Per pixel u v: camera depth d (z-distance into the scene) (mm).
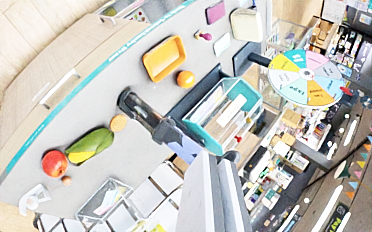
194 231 57
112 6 992
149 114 424
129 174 687
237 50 795
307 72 679
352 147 4619
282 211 8494
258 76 2212
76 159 422
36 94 534
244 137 2393
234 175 82
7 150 418
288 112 2516
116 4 1002
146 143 671
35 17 770
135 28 543
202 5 523
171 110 669
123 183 687
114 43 527
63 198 496
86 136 446
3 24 645
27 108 505
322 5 4965
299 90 654
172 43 522
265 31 900
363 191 2431
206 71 712
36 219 1024
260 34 633
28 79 664
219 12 572
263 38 921
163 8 892
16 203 368
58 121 388
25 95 575
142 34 458
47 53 759
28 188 387
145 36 450
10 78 817
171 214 896
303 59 731
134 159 665
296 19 3630
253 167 2186
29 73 707
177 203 924
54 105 444
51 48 780
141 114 435
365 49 4924
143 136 640
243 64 874
